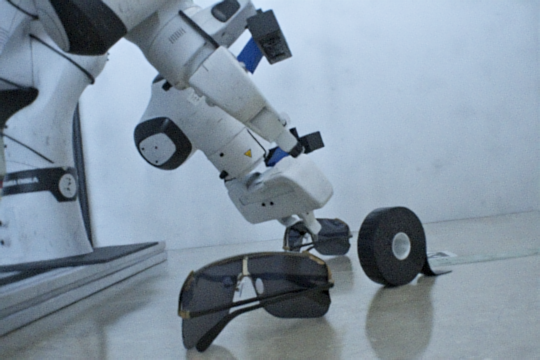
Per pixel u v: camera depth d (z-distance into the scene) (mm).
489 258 822
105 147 1603
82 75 1058
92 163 1608
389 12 1545
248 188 1011
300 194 936
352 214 1554
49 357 524
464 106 1534
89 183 1607
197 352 501
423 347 440
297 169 922
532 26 1515
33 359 521
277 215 1013
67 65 1034
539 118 1513
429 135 1546
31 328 669
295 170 921
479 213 1530
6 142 1026
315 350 469
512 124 1527
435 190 1546
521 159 1526
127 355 511
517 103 1525
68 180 1037
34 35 1010
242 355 478
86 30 623
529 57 1514
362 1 1552
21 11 945
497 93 1527
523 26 1516
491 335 446
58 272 854
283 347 489
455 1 1533
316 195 922
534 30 1516
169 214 1589
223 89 652
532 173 1519
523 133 1523
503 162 1527
